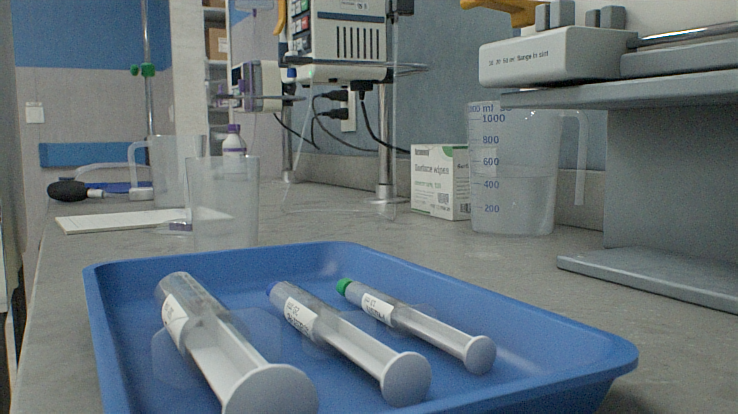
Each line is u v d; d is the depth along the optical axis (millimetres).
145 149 1823
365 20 935
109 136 3576
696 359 316
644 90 397
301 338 348
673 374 297
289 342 341
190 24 3321
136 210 991
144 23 1786
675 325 372
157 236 729
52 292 471
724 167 493
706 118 504
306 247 494
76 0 3428
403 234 721
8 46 1524
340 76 935
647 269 469
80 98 3488
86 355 334
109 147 3552
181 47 3313
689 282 427
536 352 293
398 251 617
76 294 464
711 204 505
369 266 454
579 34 437
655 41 435
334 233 735
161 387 282
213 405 263
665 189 543
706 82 358
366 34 940
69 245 676
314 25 902
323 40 910
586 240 666
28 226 3441
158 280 443
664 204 545
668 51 419
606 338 260
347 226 789
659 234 551
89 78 3498
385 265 434
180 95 3336
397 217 868
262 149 1967
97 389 288
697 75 364
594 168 738
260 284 469
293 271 486
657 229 553
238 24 2123
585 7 507
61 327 384
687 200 524
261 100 1396
